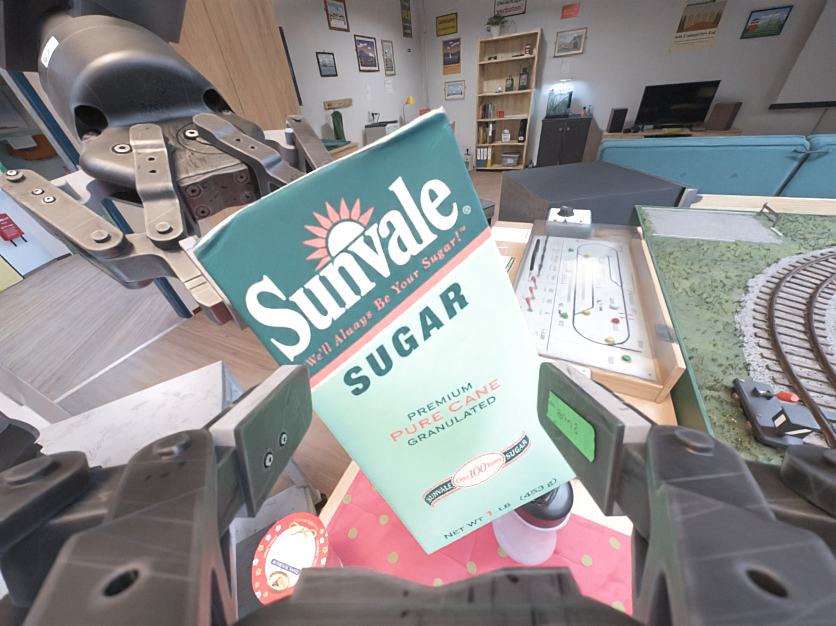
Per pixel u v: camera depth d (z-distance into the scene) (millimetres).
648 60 3606
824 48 2874
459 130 4978
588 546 340
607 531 350
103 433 522
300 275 94
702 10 3214
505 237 1006
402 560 346
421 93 4807
